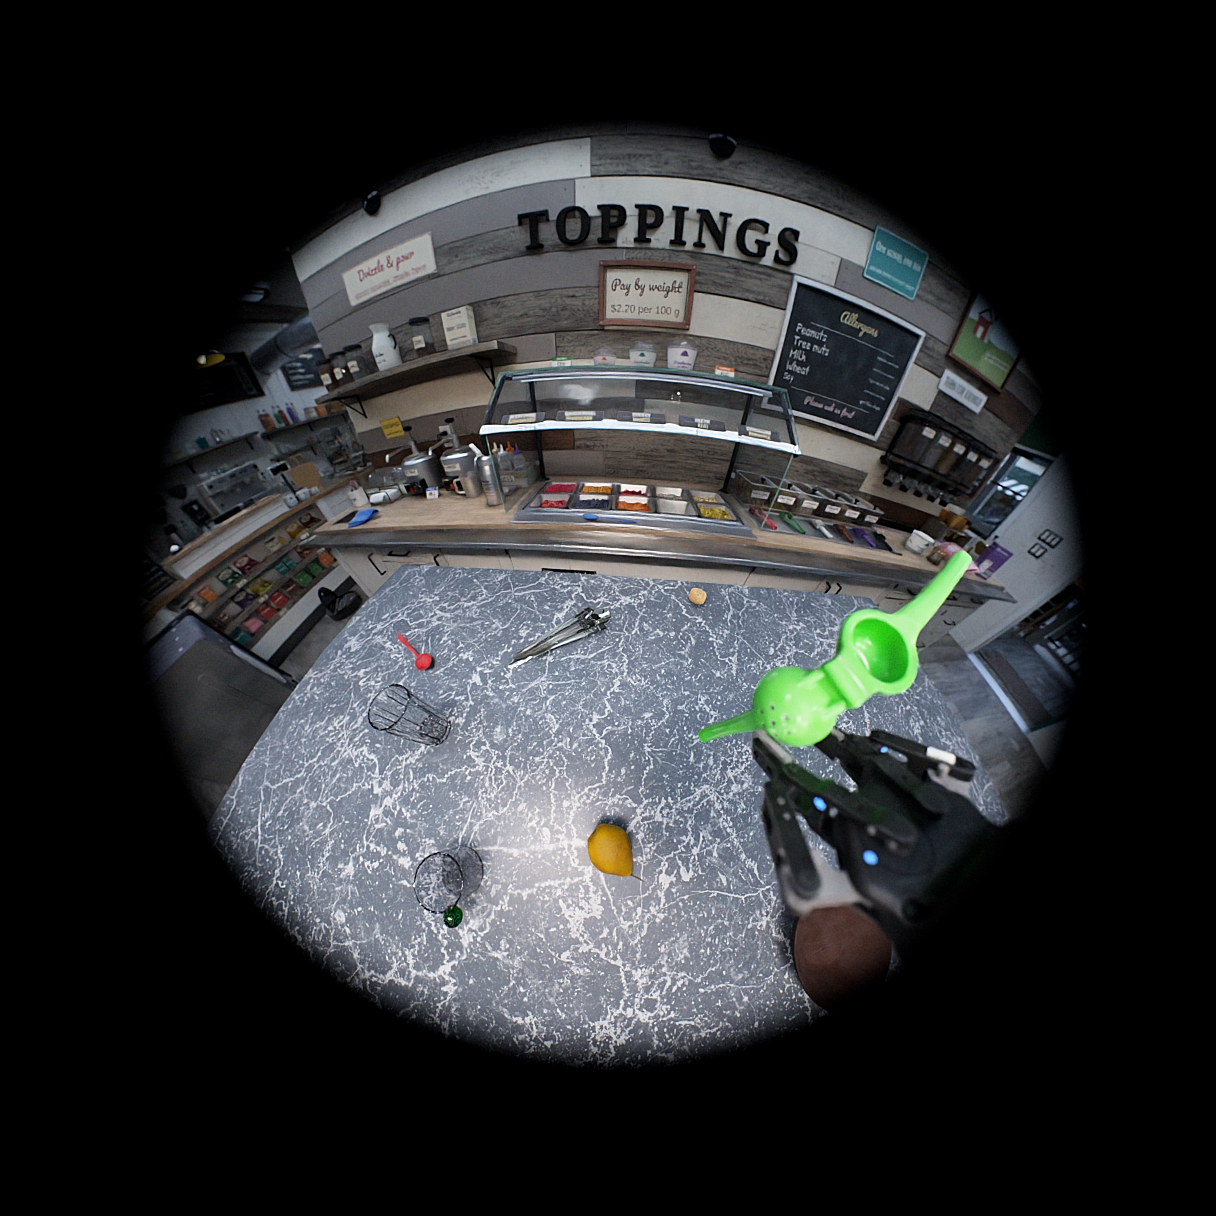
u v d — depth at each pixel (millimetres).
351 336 618
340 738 328
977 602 765
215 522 746
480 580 696
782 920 178
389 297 540
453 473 988
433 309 612
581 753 375
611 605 634
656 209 382
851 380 675
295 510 1178
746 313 606
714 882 230
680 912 204
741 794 319
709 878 234
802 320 571
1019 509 834
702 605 641
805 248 390
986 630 1136
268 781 228
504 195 344
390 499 1007
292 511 1156
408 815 267
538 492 1030
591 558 893
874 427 780
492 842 263
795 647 536
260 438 1487
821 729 114
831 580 849
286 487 1931
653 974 148
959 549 742
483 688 451
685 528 789
